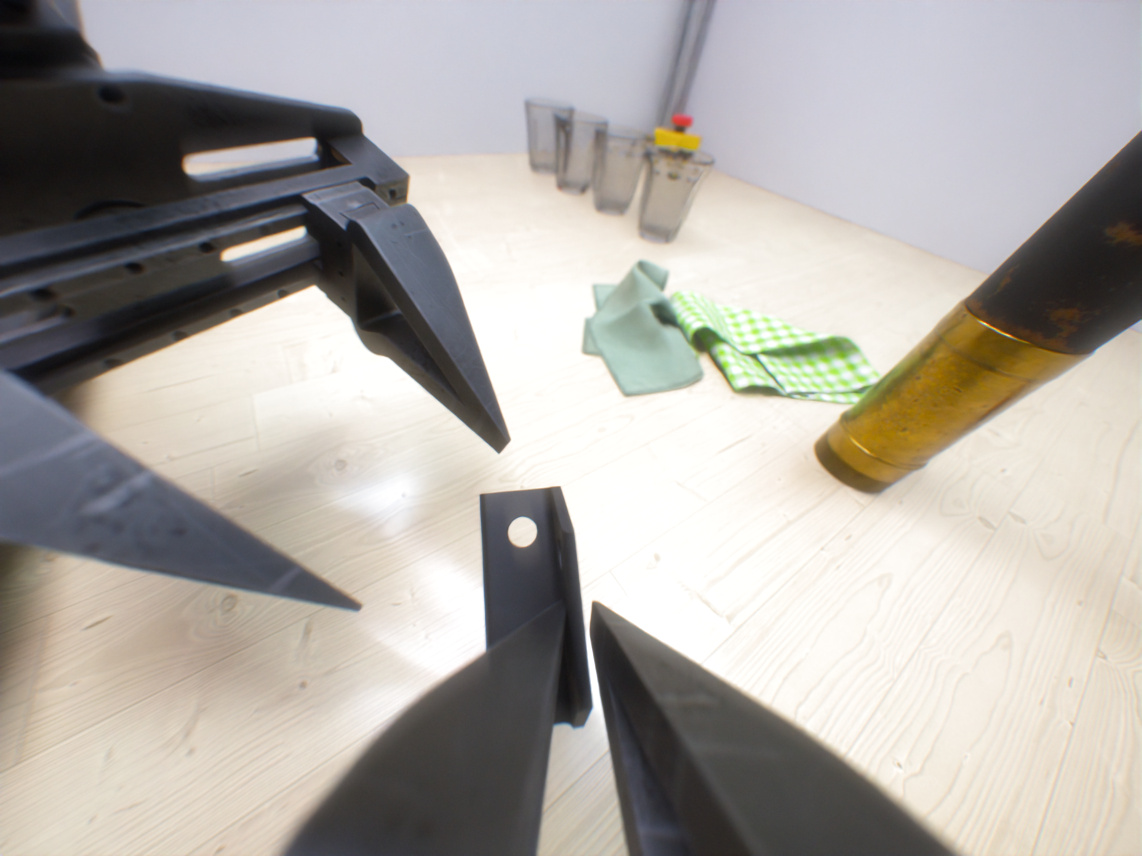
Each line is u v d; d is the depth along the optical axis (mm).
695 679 59
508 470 205
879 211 574
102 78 73
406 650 144
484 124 630
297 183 105
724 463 225
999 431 273
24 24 67
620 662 71
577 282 365
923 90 496
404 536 174
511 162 642
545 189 558
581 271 382
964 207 501
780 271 436
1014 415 289
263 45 448
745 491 212
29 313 187
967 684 156
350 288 120
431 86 558
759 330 308
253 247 346
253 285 112
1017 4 417
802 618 167
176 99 84
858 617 170
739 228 527
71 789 111
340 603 77
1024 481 241
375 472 196
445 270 110
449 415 229
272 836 109
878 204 572
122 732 120
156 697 127
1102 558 206
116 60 401
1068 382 331
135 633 138
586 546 180
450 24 524
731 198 630
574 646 83
